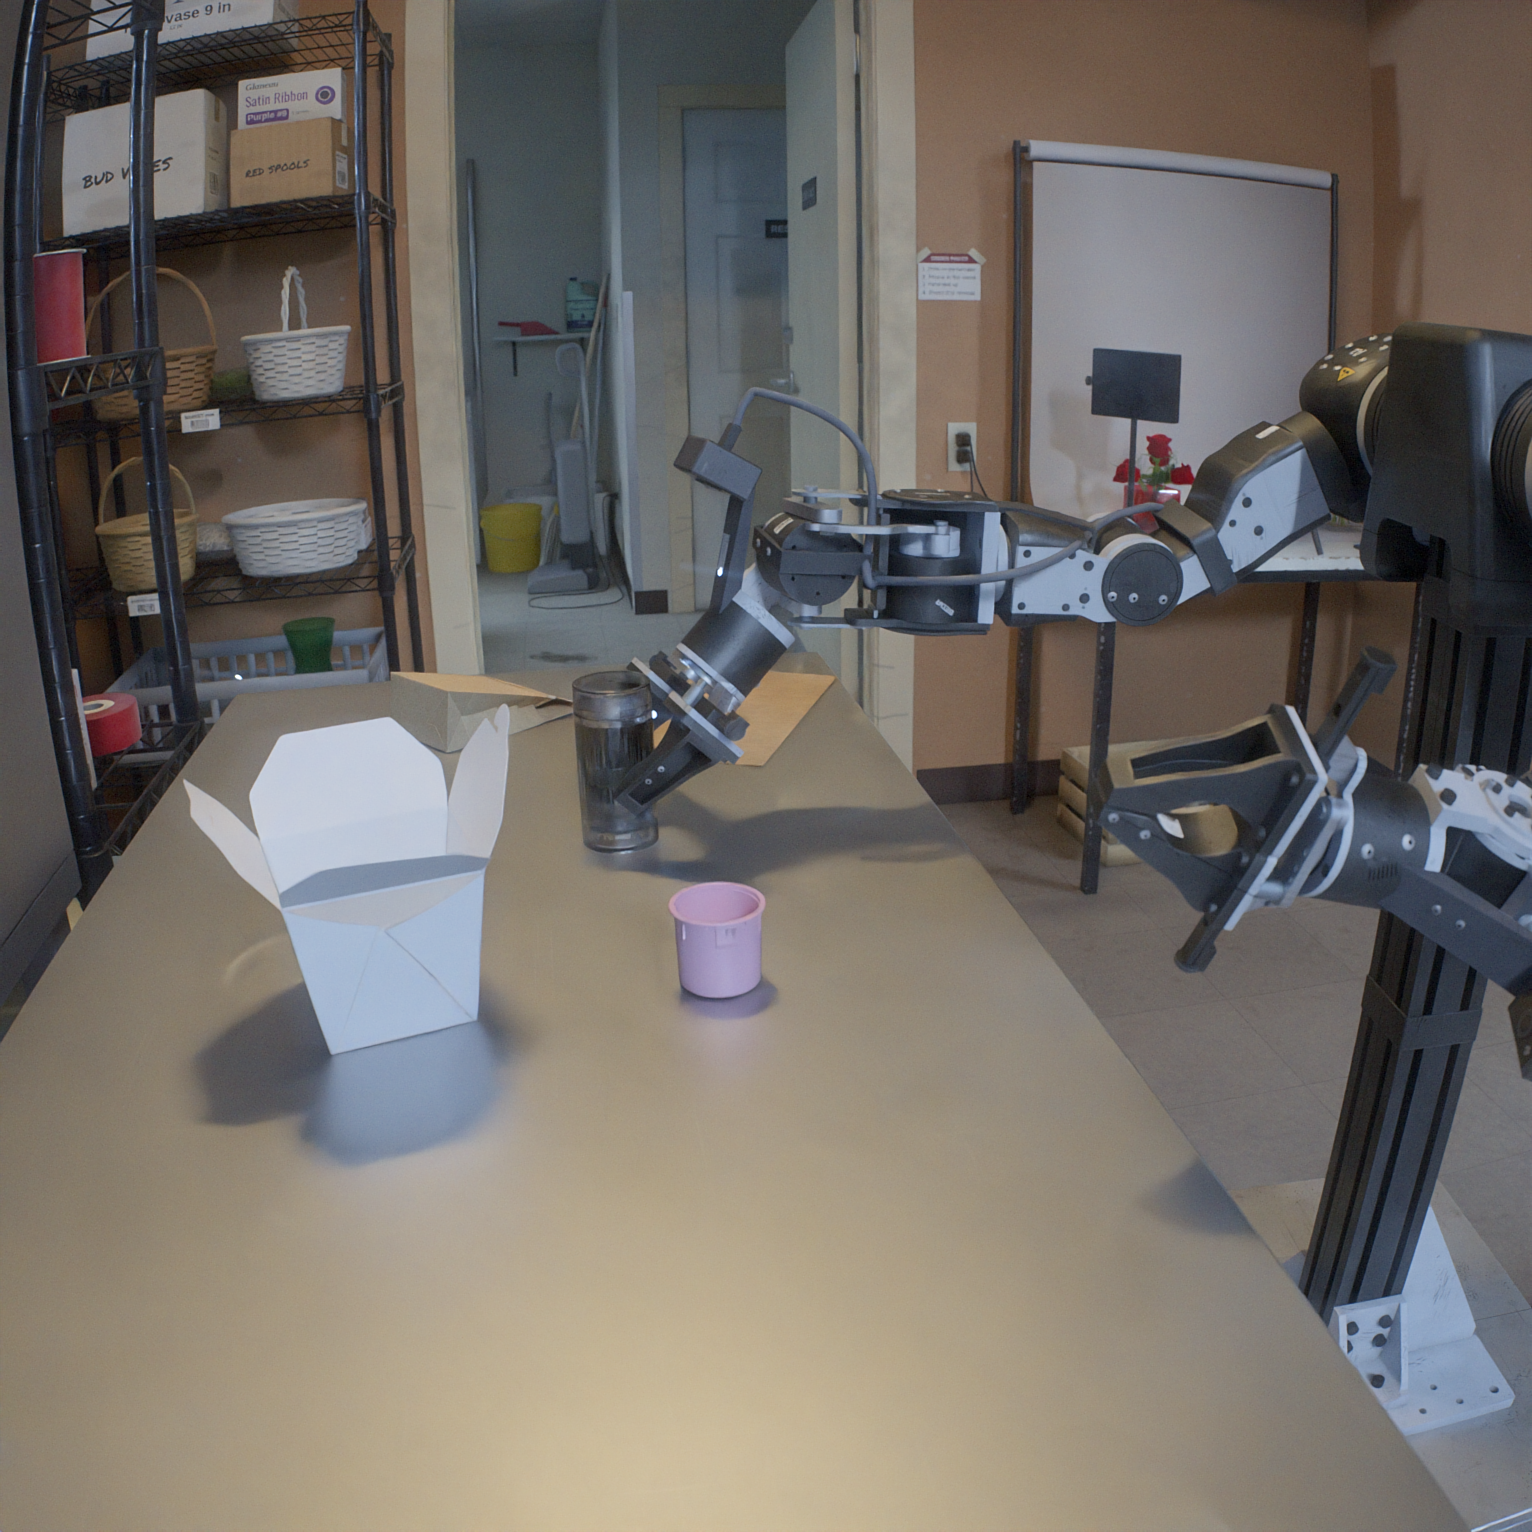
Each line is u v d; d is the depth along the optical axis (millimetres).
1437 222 2744
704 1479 379
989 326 2952
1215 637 3328
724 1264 478
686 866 822
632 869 819
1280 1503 353
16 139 709
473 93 6148
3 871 724
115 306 2572
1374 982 843
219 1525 343
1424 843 506
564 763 1005
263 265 2614
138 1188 507
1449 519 674
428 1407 404
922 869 813
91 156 2064
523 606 5562
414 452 2823
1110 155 2766
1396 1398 860
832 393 3180
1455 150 2606
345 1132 555
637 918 755
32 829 778
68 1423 374
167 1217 490
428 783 692
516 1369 424
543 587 5774
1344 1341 872
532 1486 374
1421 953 781
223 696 2449
